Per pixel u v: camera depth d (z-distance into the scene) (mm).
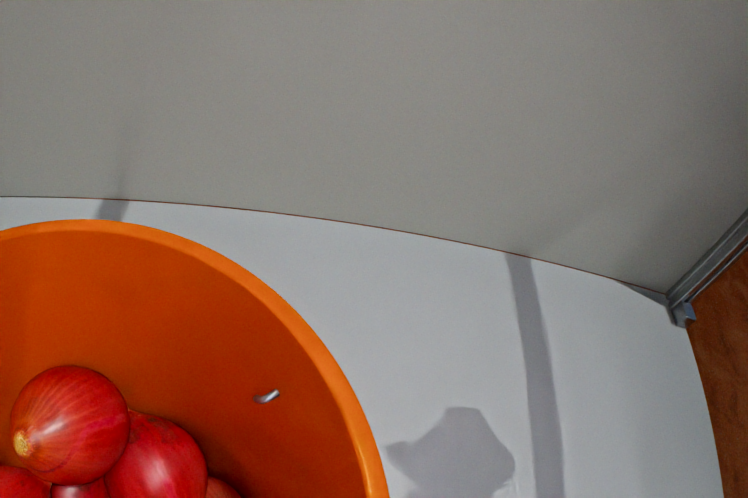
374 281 515
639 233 450
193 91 421
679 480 394
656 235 442
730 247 383
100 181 551
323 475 175
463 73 351
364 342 477
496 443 424
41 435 212
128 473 268
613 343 482
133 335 245
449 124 405
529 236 511
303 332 160
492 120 387
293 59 375
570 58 301
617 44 269
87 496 282
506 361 468
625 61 280
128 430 258
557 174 419
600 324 495
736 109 257
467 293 510
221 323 200
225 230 549
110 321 237
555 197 447
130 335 245
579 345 480
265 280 514
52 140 493
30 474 251
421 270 525
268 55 375
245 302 176
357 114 419
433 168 459
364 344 476
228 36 361
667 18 224
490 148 417
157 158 509
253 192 539
